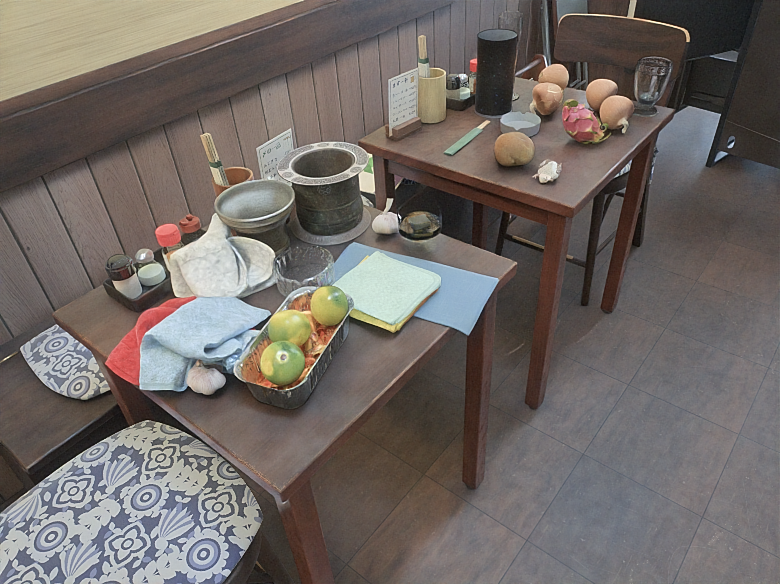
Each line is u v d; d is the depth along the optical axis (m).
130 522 0.982
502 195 1.348
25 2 1.210
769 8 2.302
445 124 1.598
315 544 0.943
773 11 2.297
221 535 0.955
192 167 1.661
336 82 1.976
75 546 0.955
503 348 1.923
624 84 3.247
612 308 1.988
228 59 1.601
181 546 0.944
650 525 1.436
